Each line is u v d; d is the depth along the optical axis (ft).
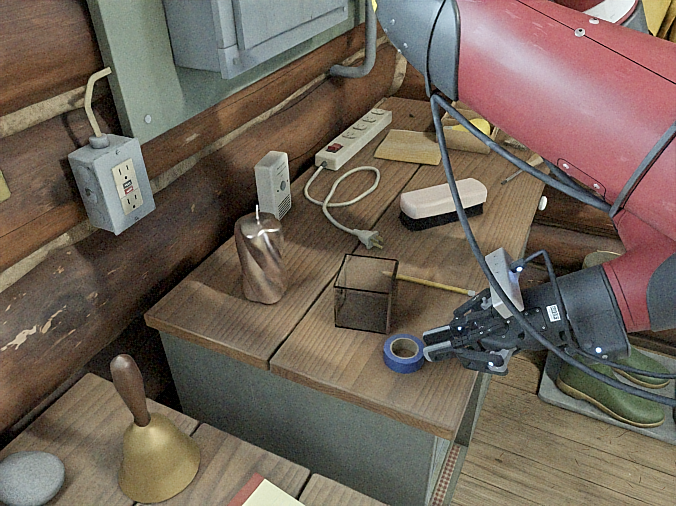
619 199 1.115
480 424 5.143
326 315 2.574
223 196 3.220
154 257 2.774
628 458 4.831
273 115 3.744
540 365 5.743
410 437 2.294
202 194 3.074
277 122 3.736
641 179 1.042
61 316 2.330
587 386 5.189
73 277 2.396
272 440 2.841
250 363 2.412
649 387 5.422
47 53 1.975
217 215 3.188
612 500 4.517
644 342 5.882
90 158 2.074
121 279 2.598
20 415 2.311
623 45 1.036
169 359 2.853
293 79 3.612
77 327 2.405
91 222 2.285
